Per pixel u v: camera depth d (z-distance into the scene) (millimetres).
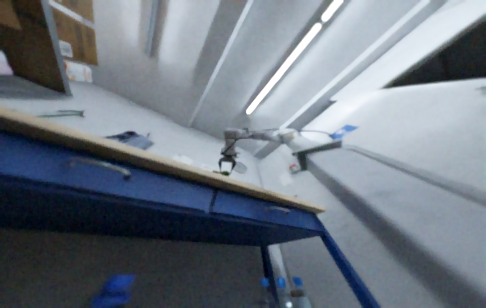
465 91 554
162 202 289
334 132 1038
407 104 714
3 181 198
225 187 445
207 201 358
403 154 600
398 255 162
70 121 909
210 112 1928
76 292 377
